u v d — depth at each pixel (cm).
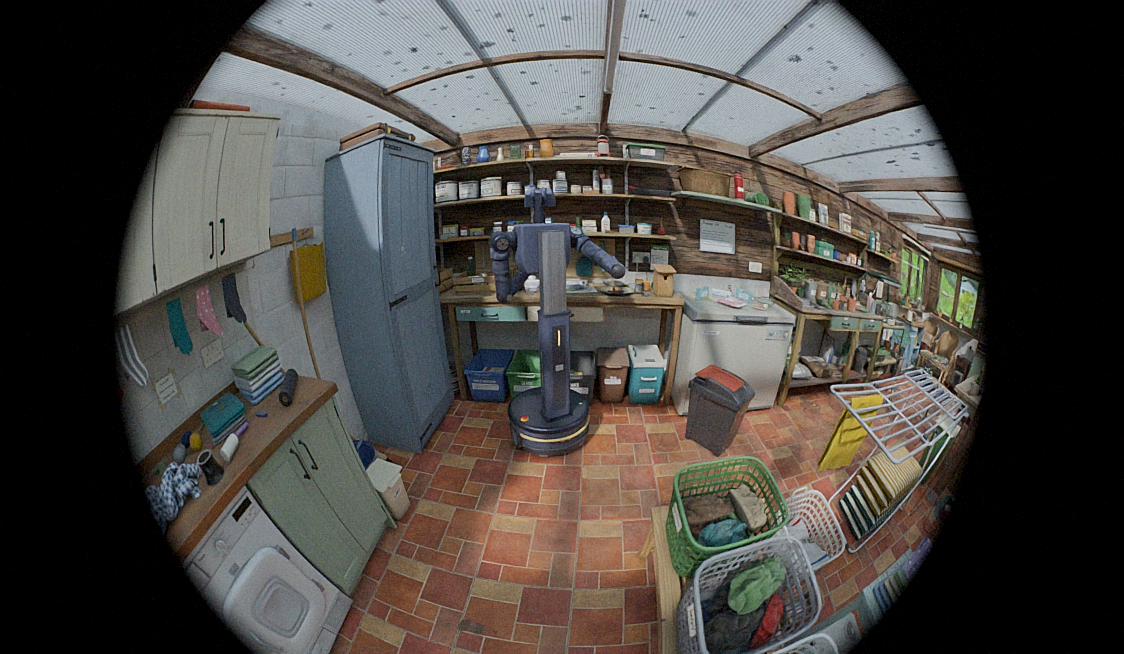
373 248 147.5
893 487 53.9
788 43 43.2
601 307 221.9
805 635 27.0
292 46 34.8
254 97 49.1
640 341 277.4
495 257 168.6
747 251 237.1
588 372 286.5
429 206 194.7
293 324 128.6
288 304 123.6
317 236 141.9
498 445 207.0
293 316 128.2
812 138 124.8
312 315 145.3
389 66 90.2
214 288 65.1
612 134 216.0
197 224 36.9
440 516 143.6
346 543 86.1
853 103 50.8
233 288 65.3
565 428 184.6
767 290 245.7
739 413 166.0
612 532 134.9
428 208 193.7
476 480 173.9
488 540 131.1
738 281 247.6
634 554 119.3
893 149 57.5
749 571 51.6
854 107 51.8
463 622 80.7
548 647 70.9
